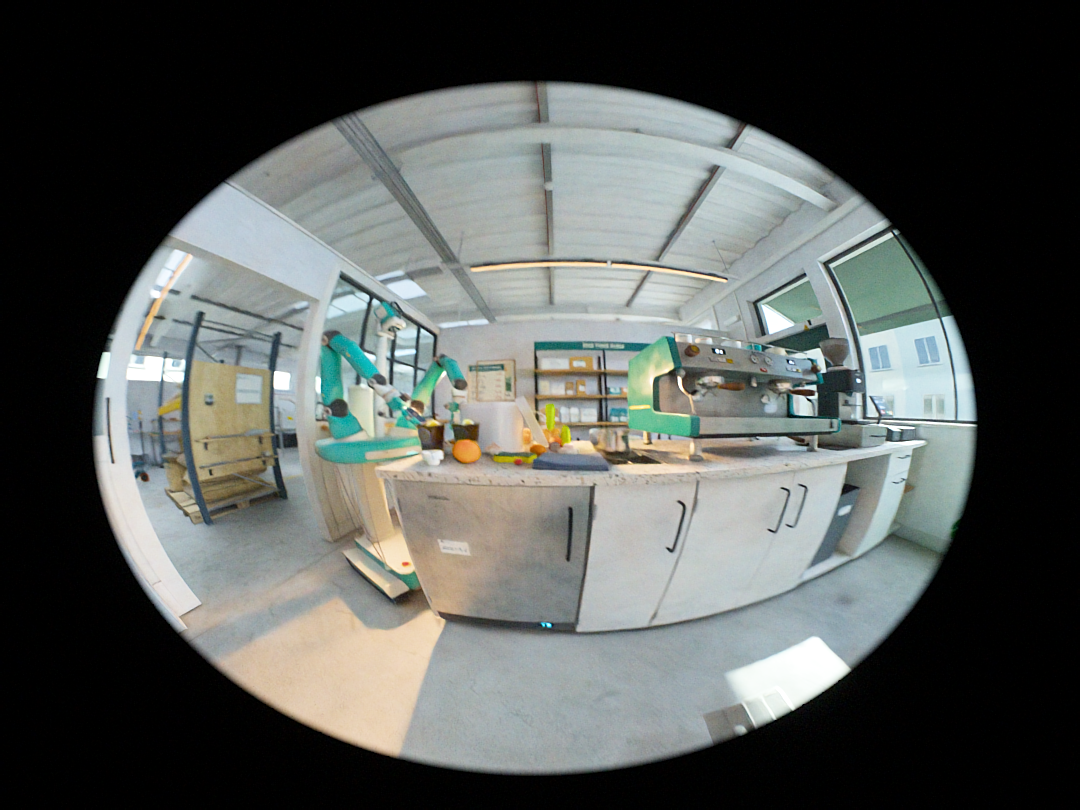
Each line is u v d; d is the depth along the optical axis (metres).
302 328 3.752
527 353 2.935
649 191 1.133
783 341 1.790
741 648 0.358
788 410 0.754
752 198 0.790
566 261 1.865
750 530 0.517
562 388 2.674
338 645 0.401
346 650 0.390
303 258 0.783
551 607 0.577
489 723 0.189
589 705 0.264
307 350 1.095
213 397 1.020
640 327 2.800
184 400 0.744
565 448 0.800
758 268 1.630
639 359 0.884
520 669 0.448
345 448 0.753
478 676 0.401
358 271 1.302
